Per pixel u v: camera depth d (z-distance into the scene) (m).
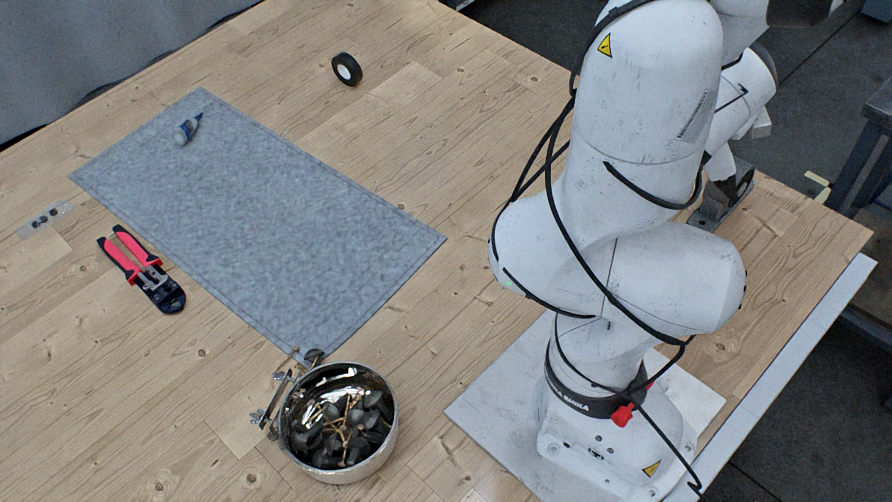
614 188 0.596
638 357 0.810
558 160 1.314
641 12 0.514
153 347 1.125
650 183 0.584
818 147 2.389
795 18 0.517
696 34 0.507
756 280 1.133
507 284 0.750
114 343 1.134
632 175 0.579
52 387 1.093
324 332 1.118
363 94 1.455
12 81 1.370
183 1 1.536
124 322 1.157
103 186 1.337
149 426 1.045
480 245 1.207
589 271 0.673
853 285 1.120
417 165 1.327
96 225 1.286
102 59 1.483
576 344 0.814
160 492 0.985
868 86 2.549
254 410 1.050
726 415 1.003
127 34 1.486
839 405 1.848
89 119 1.460
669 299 0.689
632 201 0.601
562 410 0.915
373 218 1.251
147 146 1.395
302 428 0.992
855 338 1.960
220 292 1.176
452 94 1.439
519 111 1.398
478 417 1.013
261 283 1.182
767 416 1.842
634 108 0.535
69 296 1.195
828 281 1.124
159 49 1.565
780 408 1.853
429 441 1.006
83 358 1.121
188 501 0.975
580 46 2.778
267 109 1.446
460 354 1.085
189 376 1.091
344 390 1.058
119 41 1.478
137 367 1.106
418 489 0.966
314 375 1.016
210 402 1.062
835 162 2.345
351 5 1.643
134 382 1.090
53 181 1.359
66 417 1.062
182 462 1.009
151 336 1.138
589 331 0.809
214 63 1.545
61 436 1.044
